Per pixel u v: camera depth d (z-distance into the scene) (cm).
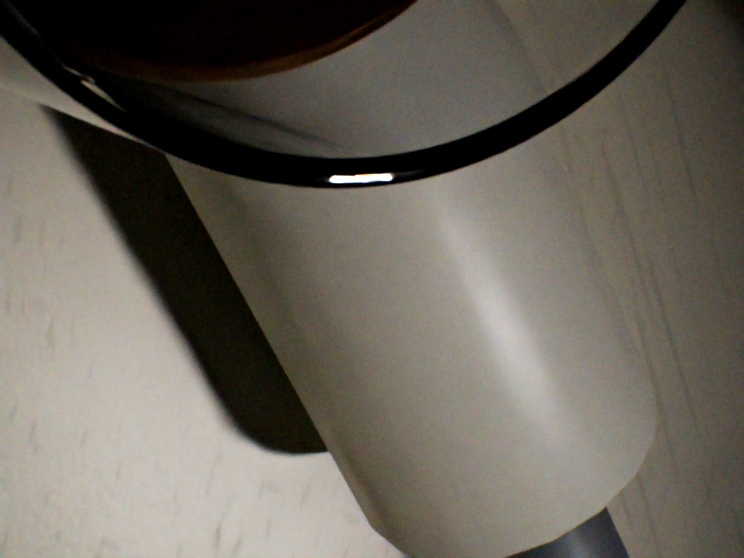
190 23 15.8
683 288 33.9
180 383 28.4
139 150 27.0
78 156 26.5
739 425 35.7
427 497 26.6
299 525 30.4
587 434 26.4
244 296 26.3
